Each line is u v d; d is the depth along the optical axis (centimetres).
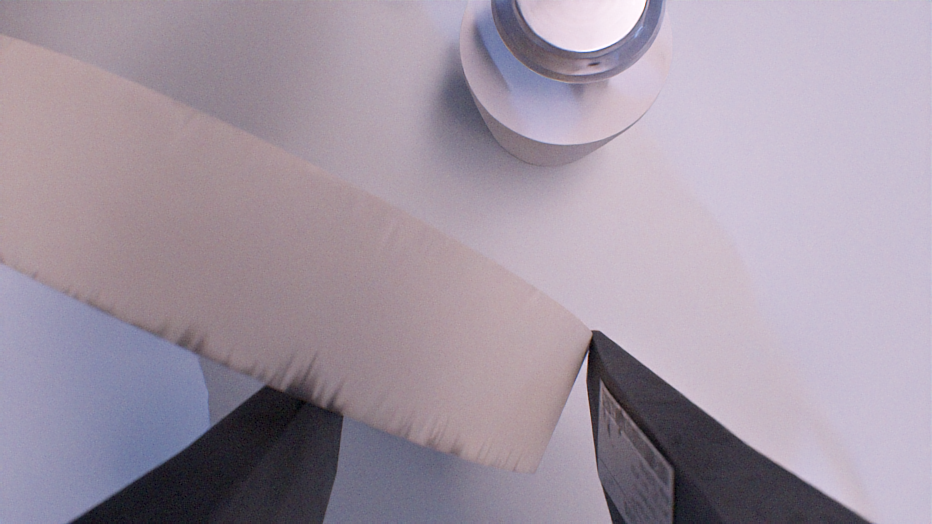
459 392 9.5
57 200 8.3
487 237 19.5
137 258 8.1
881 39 20.2
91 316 19.3
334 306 8.5
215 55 20.3
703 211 19.6
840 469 18.7
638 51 14.0
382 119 20.0
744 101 20.0
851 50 20.2
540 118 16.1
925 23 20.3
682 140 19.9
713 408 18.9
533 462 11.6
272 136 19.9
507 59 16.2
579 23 13.8
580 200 19.7
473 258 9.3
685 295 19.3
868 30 20.3
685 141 19.9
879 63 20.1
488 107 16.1
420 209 19.7
